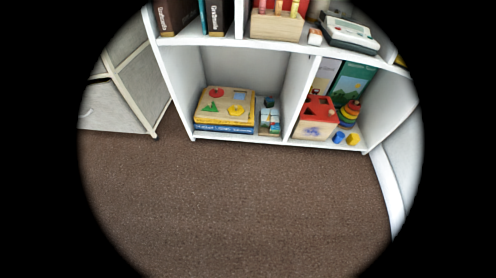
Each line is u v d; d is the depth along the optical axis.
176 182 0.557
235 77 0.718
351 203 0.541
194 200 0.524
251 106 0.626
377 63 0.325
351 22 0.340
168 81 0.415
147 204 0.502
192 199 0.525
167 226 0.468
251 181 0.576
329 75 0.630
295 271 0.414
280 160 0.634
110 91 0.413
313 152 0.666
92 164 0.567
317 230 0.485
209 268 0.409
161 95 0.663
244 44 0.326
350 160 0.651
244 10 0.299
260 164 0.619
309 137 0.629
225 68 0.682
